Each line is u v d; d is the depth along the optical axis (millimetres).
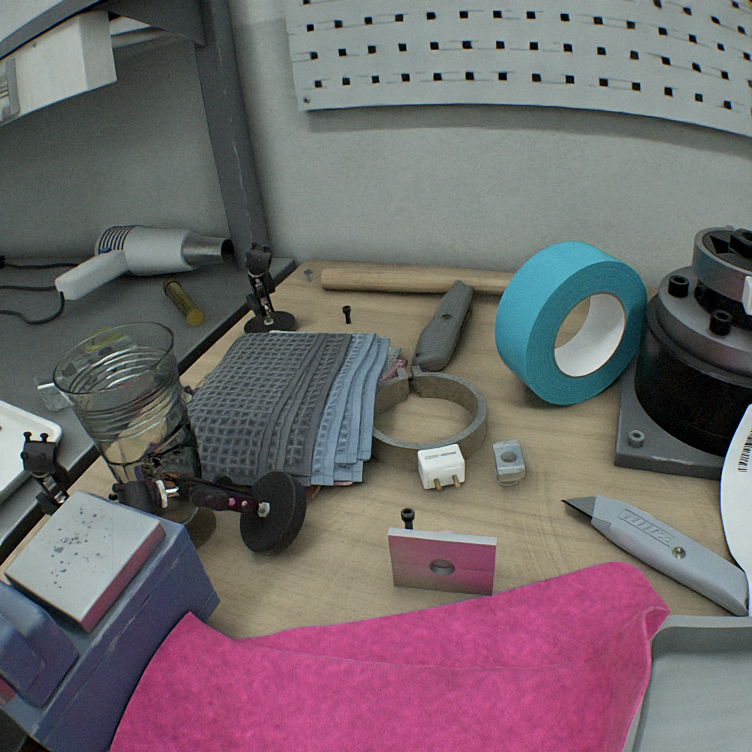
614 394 508
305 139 742
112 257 817
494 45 562
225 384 506
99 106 824
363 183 750
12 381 661
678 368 403
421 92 627
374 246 799
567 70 547
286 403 478
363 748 269
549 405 507
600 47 533
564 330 607
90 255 1029
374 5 579
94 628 251
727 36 423
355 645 335
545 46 540
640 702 245
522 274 462
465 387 506
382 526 417
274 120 741
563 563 368
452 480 436
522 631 327
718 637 272
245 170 762
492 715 277
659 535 351
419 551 345
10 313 847
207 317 728
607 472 430
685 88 497
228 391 497
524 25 534
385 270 780
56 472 395
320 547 407
